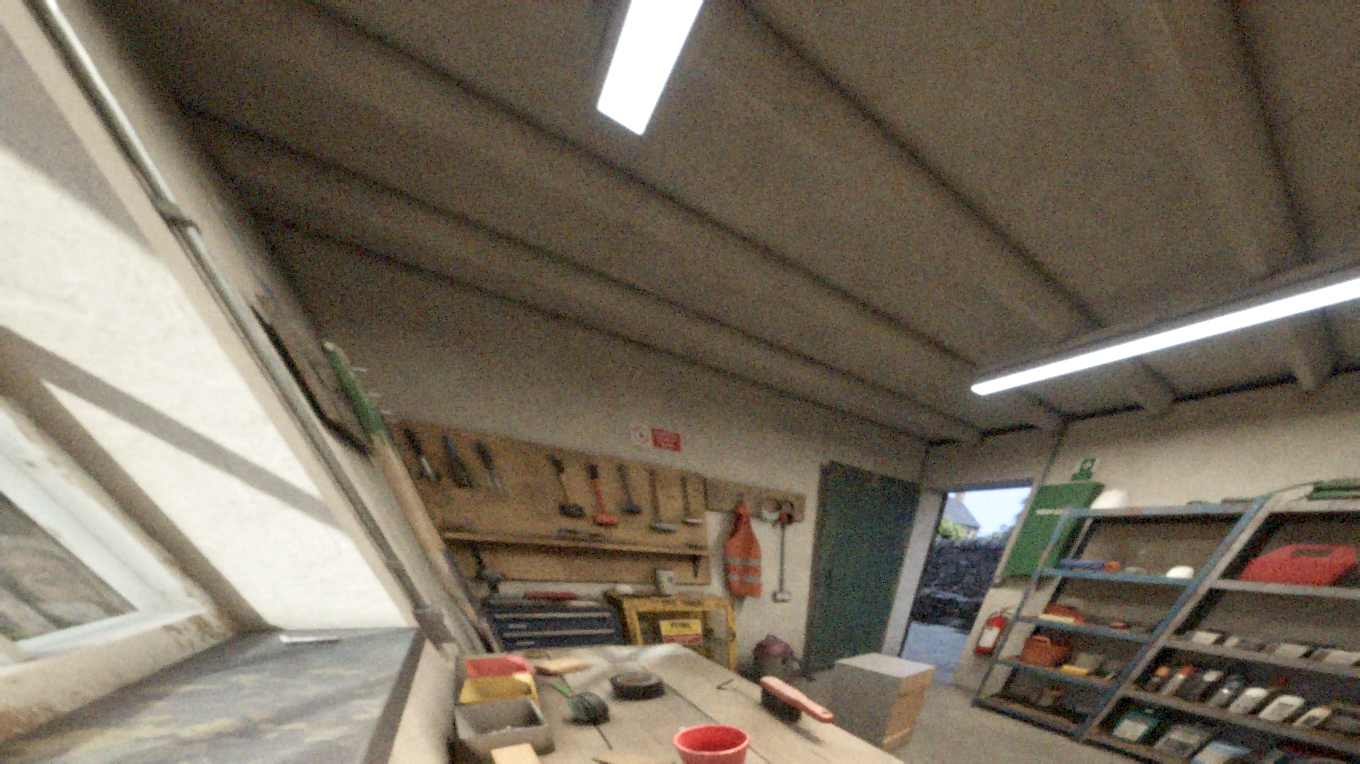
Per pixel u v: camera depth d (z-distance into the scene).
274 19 0.747
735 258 1.262
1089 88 0.796
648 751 0.659
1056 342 1.524
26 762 0.274
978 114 0.857
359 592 0.665
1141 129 0.862
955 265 1.174
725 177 1.046
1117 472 2.337
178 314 0.448
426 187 1.146
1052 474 2.586
